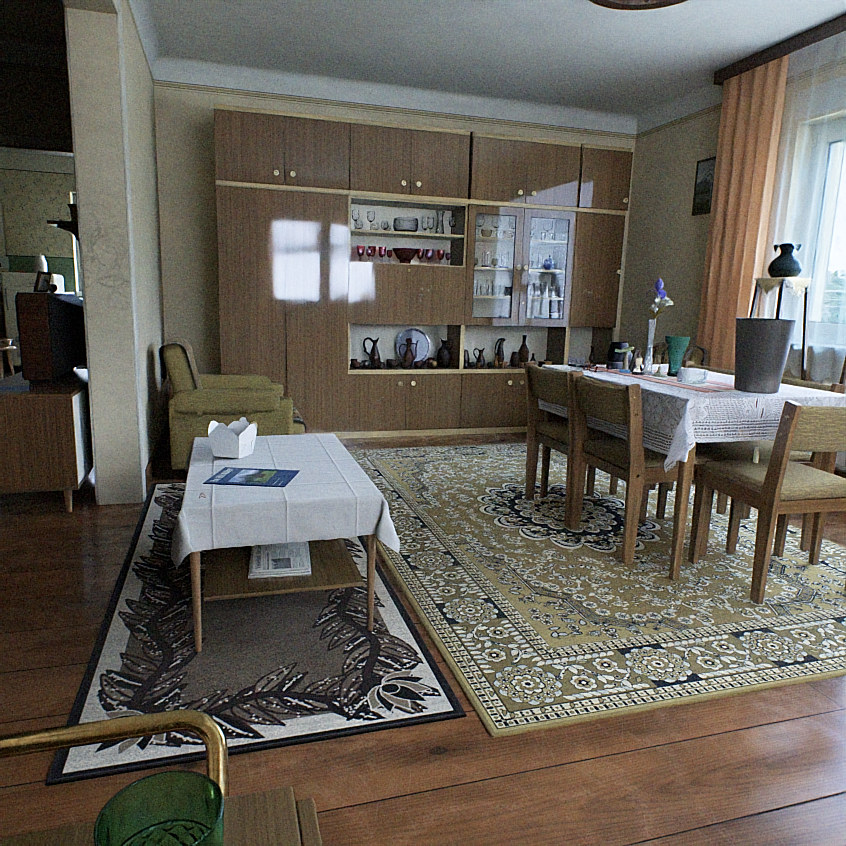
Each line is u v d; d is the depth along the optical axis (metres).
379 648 2.077
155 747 1.599
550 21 3.956
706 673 1.991
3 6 3.973
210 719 0.577
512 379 5.423
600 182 5.312
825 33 3.852
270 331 4.796
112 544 2.868
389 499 3.595
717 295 4.780
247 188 4.572
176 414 3.756
